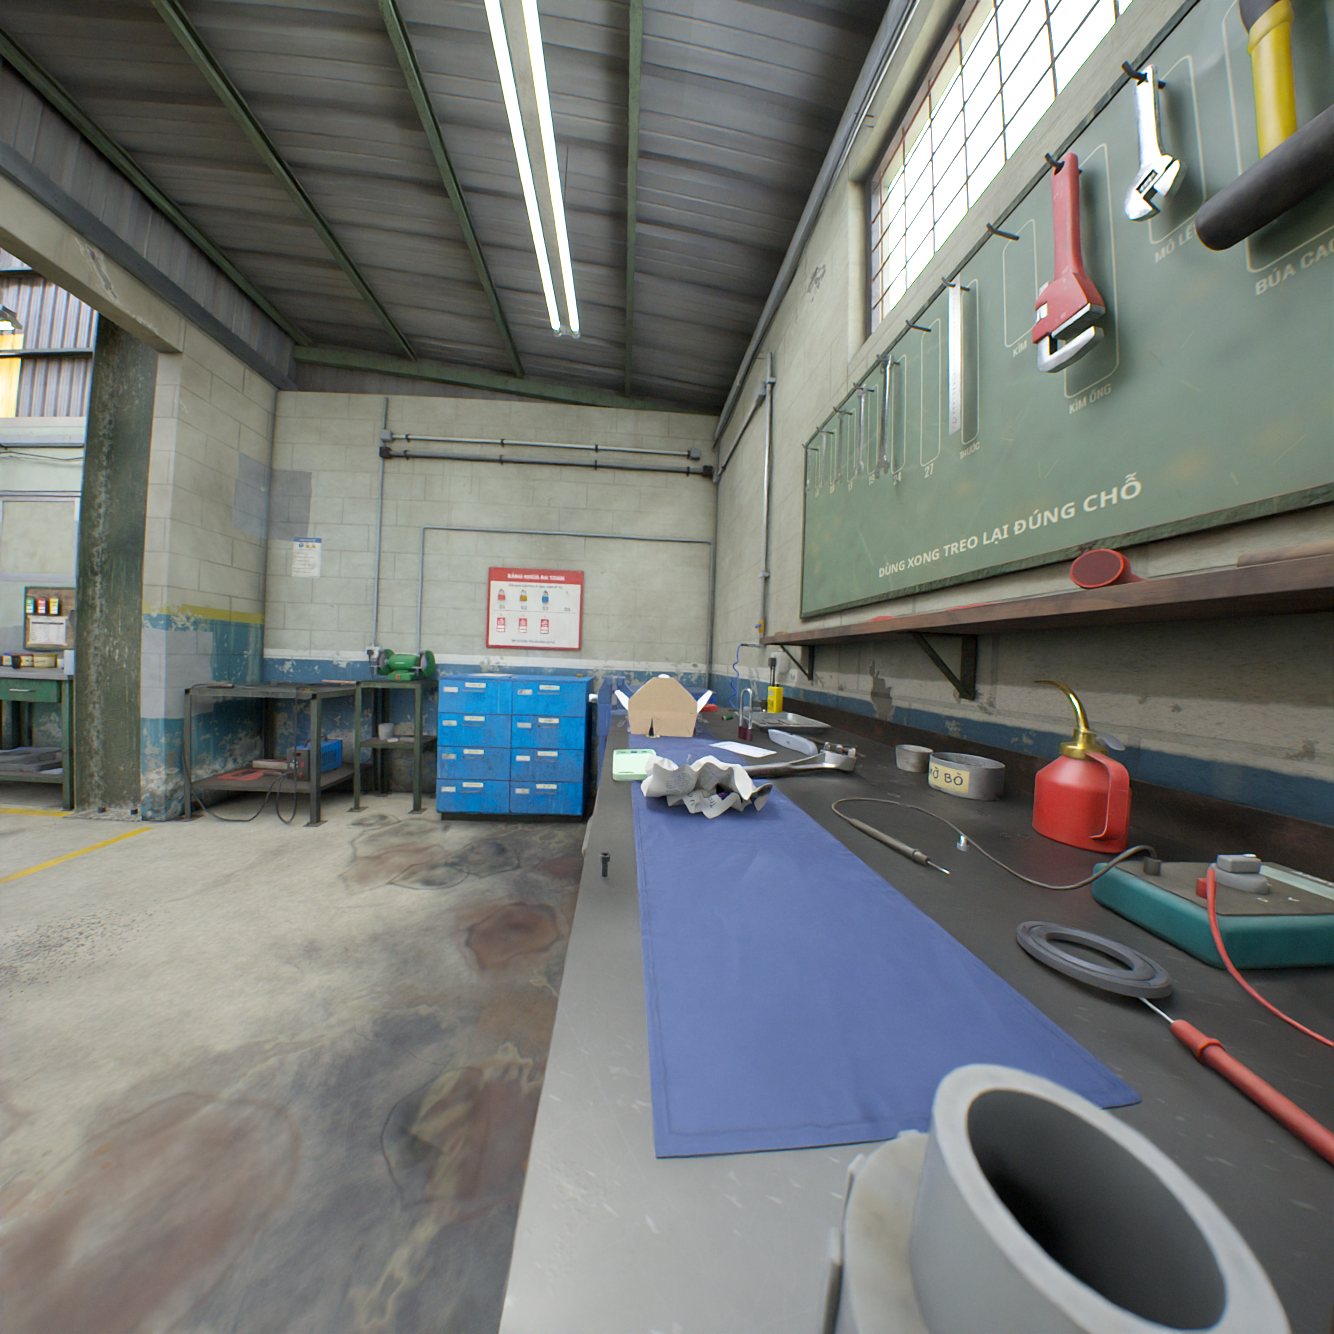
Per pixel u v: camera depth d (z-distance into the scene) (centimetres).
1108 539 48.3
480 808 226.5
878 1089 15.7
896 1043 17.8
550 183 109.4
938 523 77.7
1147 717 45.0
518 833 217.8
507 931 138.9
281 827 208.3
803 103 125.3
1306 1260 9.7
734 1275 10.4
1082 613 40.5
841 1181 12.7
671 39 112.8
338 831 208.1
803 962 23.1
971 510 69.9
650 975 21.8
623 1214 11.7
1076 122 50.9
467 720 225.2
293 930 131.8
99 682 211.2
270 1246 57.1
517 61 85.4
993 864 35.4
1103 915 27.6
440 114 140.6
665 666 283.5
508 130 144.1
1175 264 40.7
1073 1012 19.4
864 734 99.0
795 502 150.1
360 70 126.6
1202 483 39.4
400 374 277.9
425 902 152.7
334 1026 98.0
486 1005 107.9
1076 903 29.1
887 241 114.9
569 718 229.0
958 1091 7.1
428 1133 76.1
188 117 142.2
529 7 74.3
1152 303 43.1
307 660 266.9
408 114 141.2
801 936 25.4
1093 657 51.1
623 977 21.7
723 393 279.2
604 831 40.5
